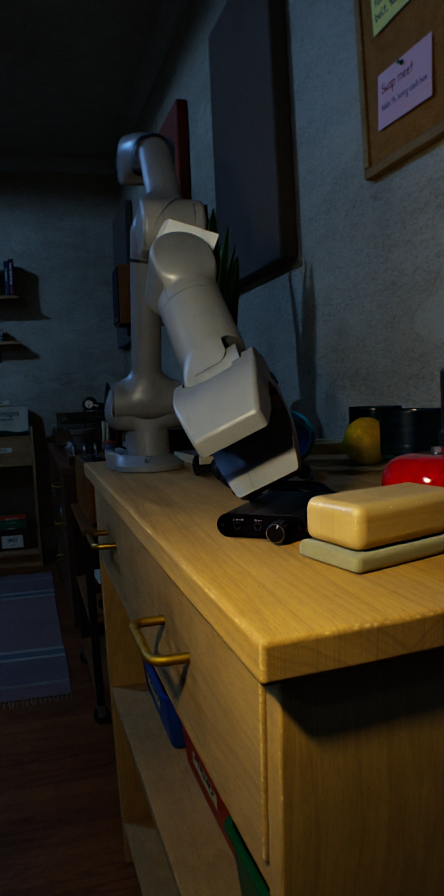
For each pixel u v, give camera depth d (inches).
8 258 145.68
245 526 18.99
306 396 56.84
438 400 38.30
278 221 55.33
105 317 153.58
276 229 55.87
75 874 45.04
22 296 147.45
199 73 80.26
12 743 64.62
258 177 58.90
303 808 12.30
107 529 37.21
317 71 49.16
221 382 20.51
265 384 20.43
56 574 131.33
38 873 45.14
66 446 115.66
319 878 12.60
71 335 151.63
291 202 55.28
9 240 145.35
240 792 14.55
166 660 18.47
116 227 144.58
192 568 15.99
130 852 46.24
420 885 13.46
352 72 44.04
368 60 41.03
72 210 148.89
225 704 15.28
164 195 26.14
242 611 12.62
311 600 13.07
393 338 42.58
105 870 45.47
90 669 74.64
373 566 14.78
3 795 55.28
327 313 51.66
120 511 27.29
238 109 62.48
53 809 53.24
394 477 20.56
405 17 36.50
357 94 43.74
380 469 33.47
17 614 106.04
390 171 40.88
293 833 12.29
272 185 55.86
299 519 18.26
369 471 32.88
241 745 14.21
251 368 20.15
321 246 51.62
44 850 47.78
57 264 149.10
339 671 12.21
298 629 11.48
